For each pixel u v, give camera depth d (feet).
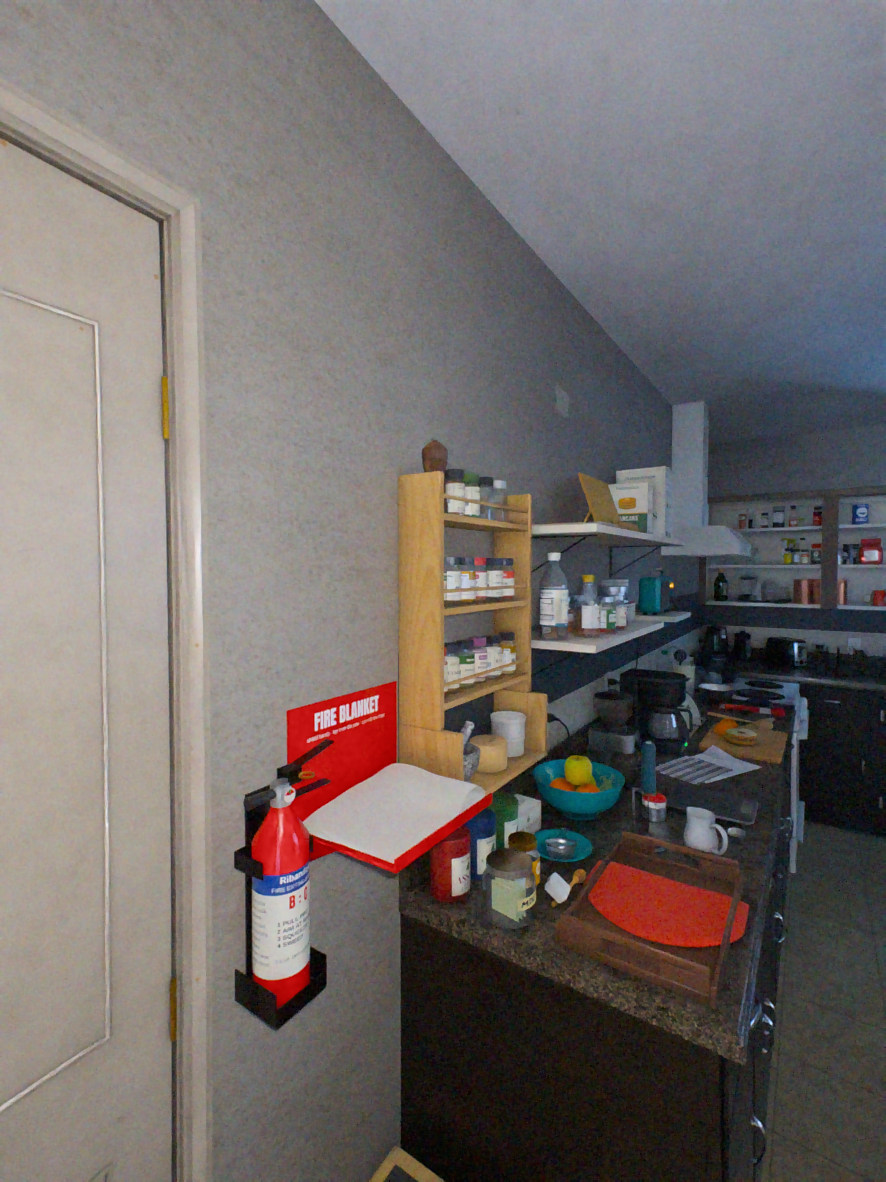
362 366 3.419
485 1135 3.481
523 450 5.304
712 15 3.163
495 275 4.792
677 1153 2.851
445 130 3.946
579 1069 3.127
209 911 2.560
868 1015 6.582
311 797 3.105
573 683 6.505
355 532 3.389
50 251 2.047
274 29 2.851
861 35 3.298
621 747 5.560
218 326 2.602
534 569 5.186
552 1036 3.212
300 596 3.035
